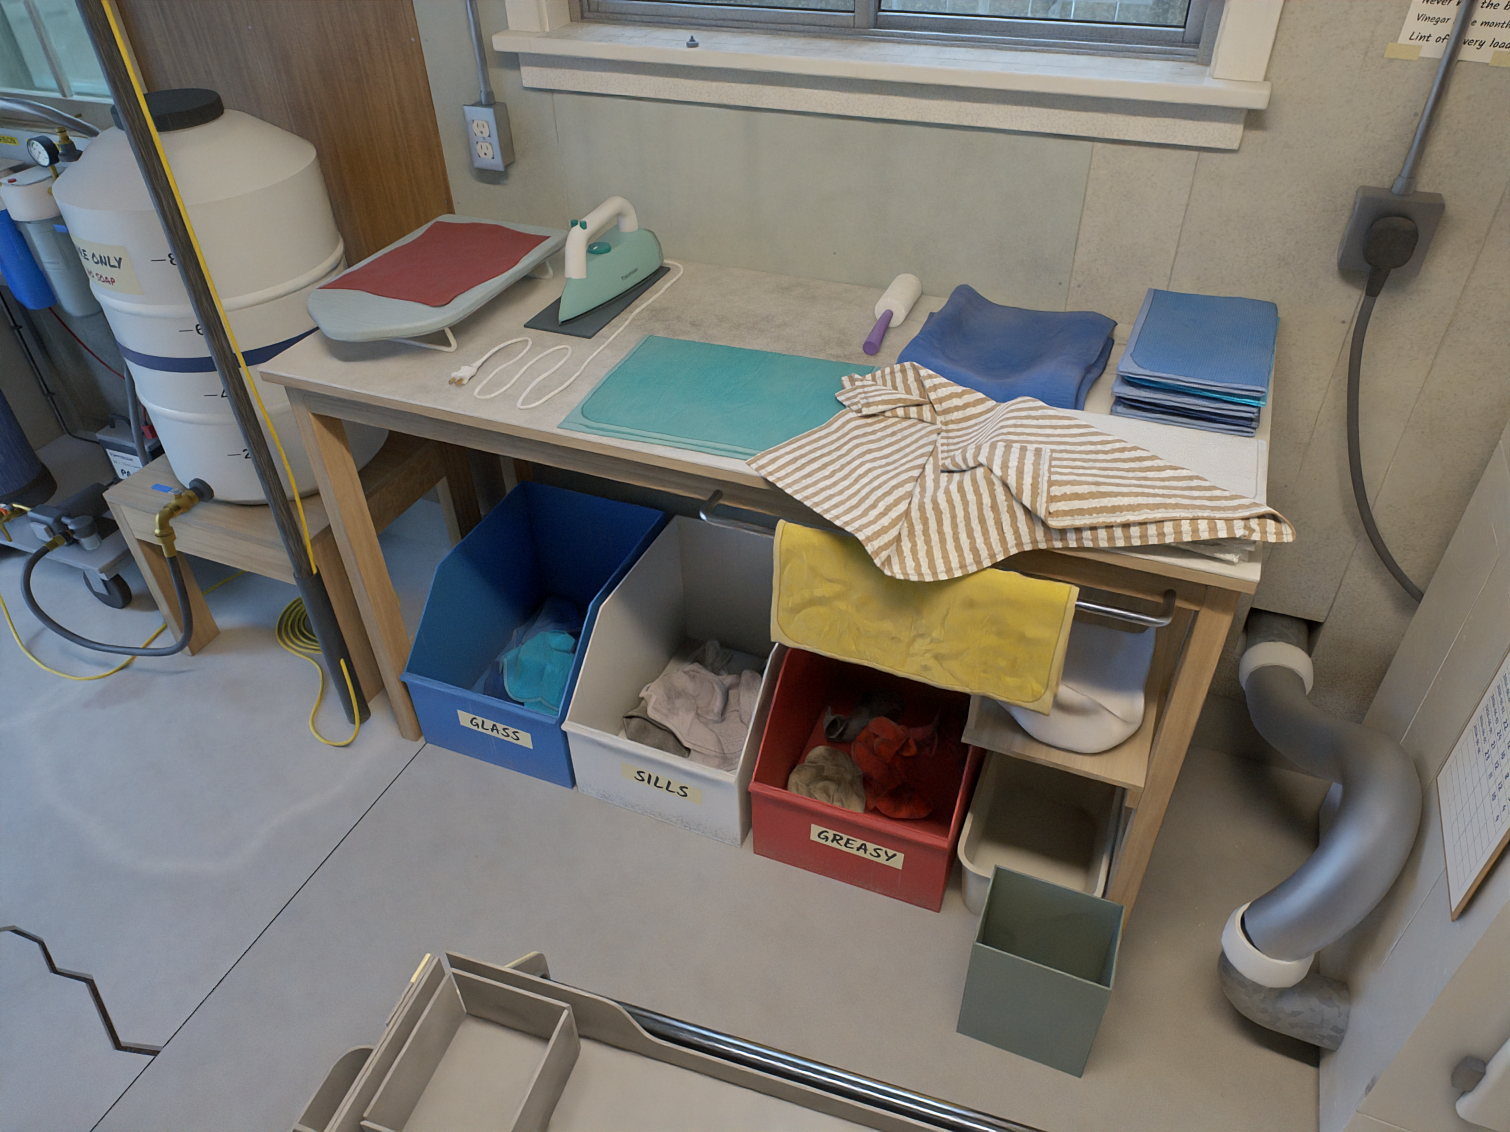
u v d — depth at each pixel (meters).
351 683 2.157
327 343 1.745
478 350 1.709
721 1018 1.746
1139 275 1.672
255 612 2.602
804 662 2.035
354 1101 0.643
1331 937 1.440
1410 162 1.421
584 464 1.563
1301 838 1.992
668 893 1.937
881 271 1.841
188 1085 1.684
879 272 1.844
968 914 1.885
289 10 2.006
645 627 2.239
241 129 1.871
